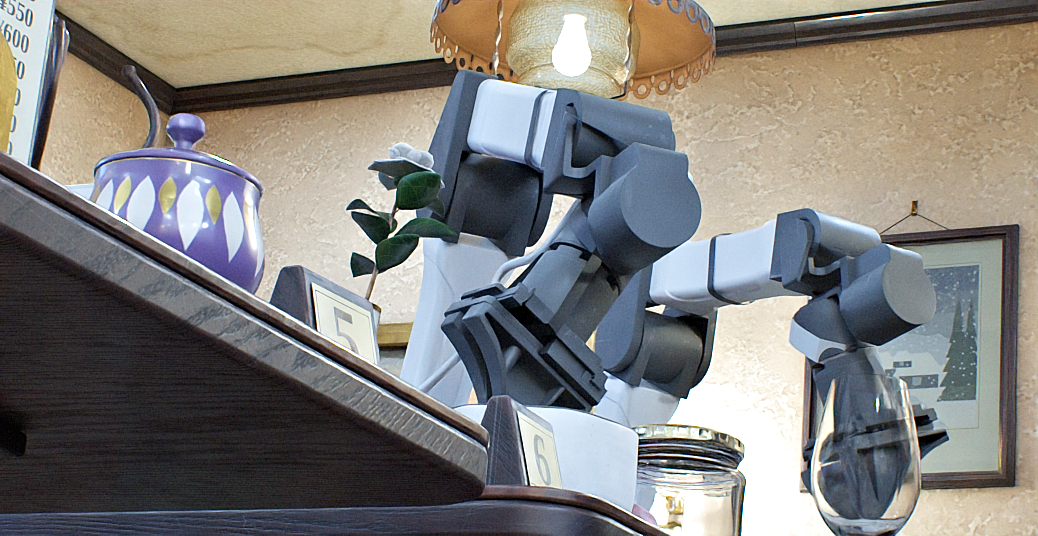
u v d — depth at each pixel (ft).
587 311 5.269
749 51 18.351
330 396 3.415
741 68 18.370
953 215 17.236
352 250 19.452
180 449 3.735
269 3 18.776
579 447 4.619
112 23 19.422
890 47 17.864
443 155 6.153
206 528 4.455
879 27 17.890
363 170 19.644
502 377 5.170
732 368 17.640
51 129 19.283
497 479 4.345
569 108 5.435
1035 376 16.605
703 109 18.408
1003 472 16.407
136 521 4.531
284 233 19.803
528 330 5.221
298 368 3.343
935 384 16.861
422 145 19.460
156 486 4.005
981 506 16.495
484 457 3.830
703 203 18.162
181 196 3.415
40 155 11.149
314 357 3.382
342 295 3.833
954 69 17.579
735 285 7.073
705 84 18.467
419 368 6.253
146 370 3.303
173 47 19.786
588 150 5.390
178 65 20.146
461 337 5.243
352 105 19.892
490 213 6.179
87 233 2.932
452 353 6.246
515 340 5.177
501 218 6.192
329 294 3.793
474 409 4.661
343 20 18.962
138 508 4.188
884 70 17.828
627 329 7.354
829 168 17.784
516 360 5.193
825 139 17.871
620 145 5.406
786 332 17.536
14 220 2.809
